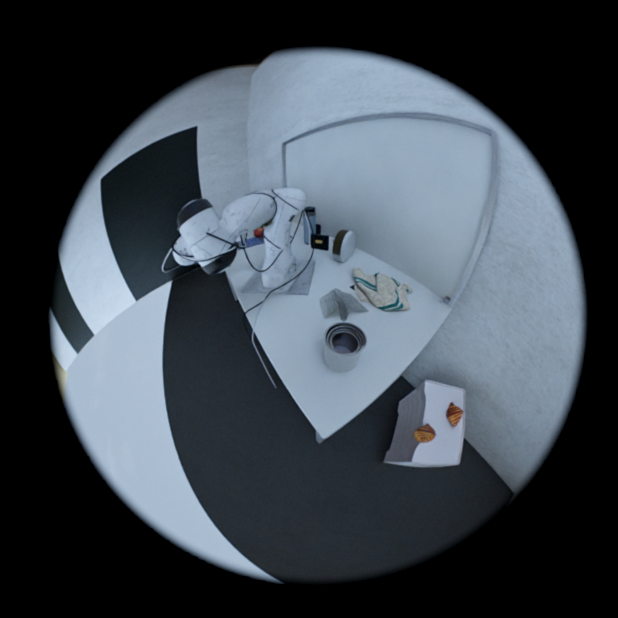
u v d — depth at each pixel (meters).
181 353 1.299
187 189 1.586
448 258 0.577
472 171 0.264
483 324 0.544
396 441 0.783
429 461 0.453
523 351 0.339
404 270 0.820
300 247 1.030
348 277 0.769
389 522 0.386
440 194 0.454
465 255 0.497
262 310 0.602
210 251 0.329
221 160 1.596
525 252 0.241
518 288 0.327
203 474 0.591
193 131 0.852
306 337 0.517
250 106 0.939
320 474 0.723
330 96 0.409
